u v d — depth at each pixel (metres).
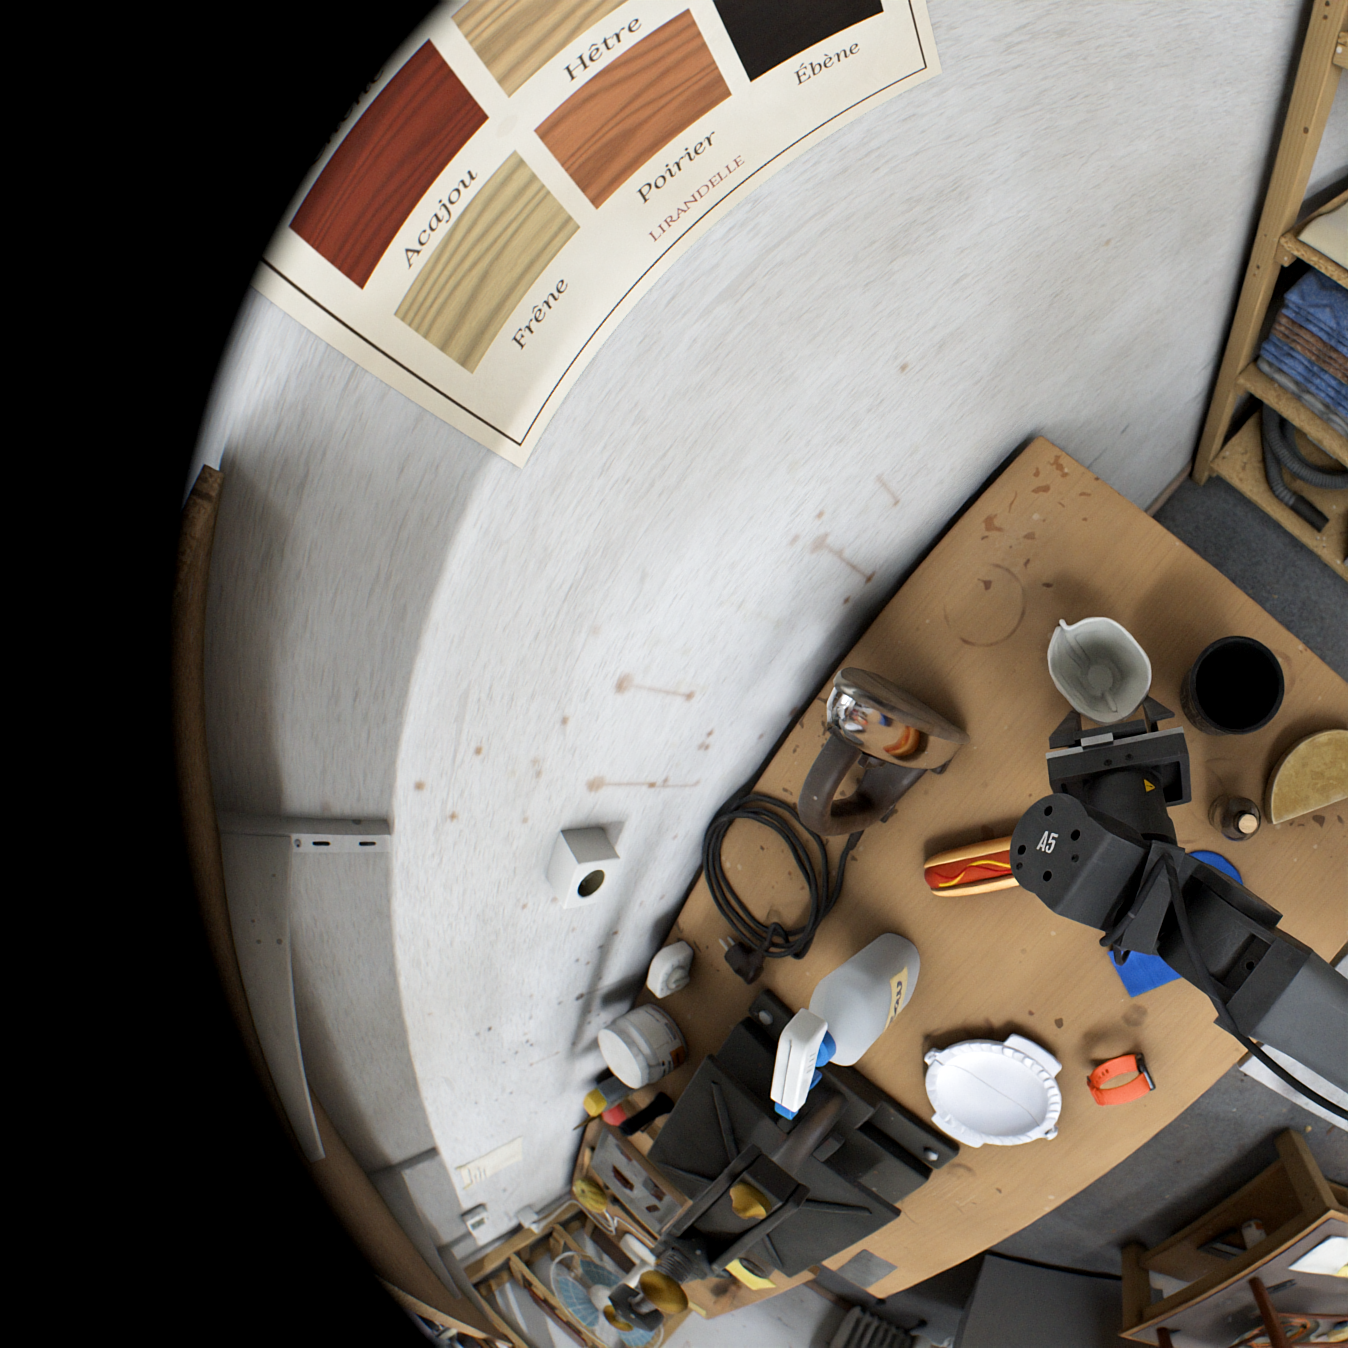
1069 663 0.588
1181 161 0.438
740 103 0.121
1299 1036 0.288
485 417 0.121
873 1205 0.422
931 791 0.611
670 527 0.308
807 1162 0.427
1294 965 0.304
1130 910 0.339
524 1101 0.310
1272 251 0.676
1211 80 0.335
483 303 0.080
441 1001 0.160
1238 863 0.602
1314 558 1.512
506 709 0.226
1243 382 1.020
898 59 0.161
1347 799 0.608
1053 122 0.291
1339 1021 0.282
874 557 0.586
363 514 0.060
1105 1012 0.584
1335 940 0.590
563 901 0.320
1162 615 0.631
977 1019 0.582
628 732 0.376
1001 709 0.621
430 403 0.080
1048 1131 0.543
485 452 0.133
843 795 0.610
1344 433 0.991
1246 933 0.327
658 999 0.574
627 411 0.216
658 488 0.277
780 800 0.609
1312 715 0.618
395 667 0.112
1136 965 0.587
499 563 0.178
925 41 0.158
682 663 0.404
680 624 0.376
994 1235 0.537
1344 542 1.373
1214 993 0.294
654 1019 0.535
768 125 0.147
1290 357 0.911
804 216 0.223
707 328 0.229
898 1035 0.578
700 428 0.279
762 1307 0.838
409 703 0.129
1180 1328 0.815
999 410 0.586
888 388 0.416
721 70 0.093
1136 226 0.493
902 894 0.599
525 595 0.210
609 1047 0.444
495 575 0.178
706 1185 0.411
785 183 0.192
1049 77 0.244
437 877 0.171
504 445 0.143
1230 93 0.369
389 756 0.114
